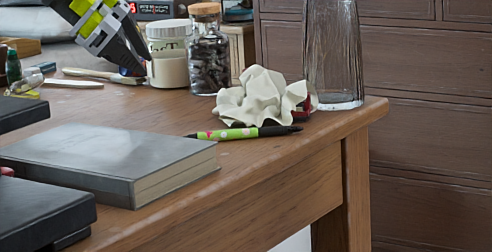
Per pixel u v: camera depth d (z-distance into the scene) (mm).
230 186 1006
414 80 2400
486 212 2378
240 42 2772
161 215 919
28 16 3106
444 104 2369
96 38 1092
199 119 1238
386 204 2540
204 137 1130
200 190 973
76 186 965
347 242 1282
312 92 1224
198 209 964
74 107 1345
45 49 3067
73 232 844
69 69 1551
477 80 2302
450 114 2367
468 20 2275
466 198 2401
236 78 2815
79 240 858
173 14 2872
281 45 2598
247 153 1084
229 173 1020
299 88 1197
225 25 2776
